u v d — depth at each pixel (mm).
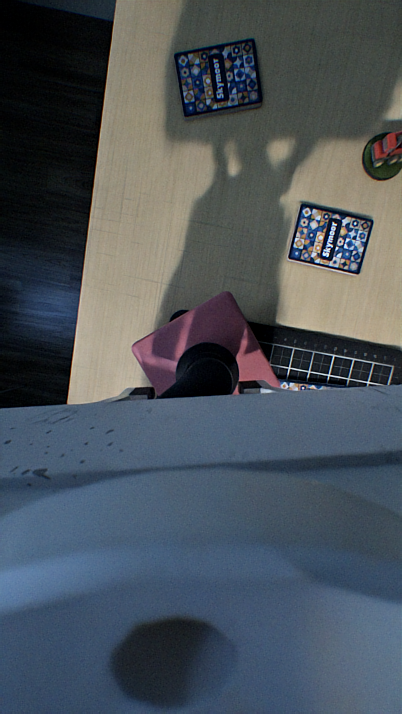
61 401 1203
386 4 239
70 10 922
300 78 246
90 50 1028
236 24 240
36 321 1157
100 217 260
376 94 248
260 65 244
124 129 250
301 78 246
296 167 255
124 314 272
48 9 928
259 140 252
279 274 268
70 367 1183
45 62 1033
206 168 255
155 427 53
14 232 1111
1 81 1041
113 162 254
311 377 278
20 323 1158
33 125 1060
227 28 240
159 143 252
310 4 238
